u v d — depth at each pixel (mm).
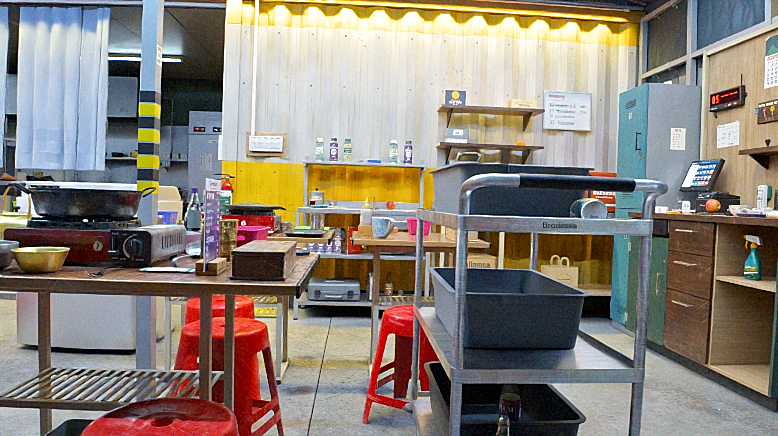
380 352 2124
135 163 7221
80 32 4321
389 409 2290
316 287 3968
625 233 1124
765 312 2721
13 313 3741
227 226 1395
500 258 3967
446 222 1228
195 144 6533
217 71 6777
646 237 1133
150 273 1173
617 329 3889
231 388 1522
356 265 4437
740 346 2718
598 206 1142
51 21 4306
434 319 1676
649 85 3548
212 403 1143
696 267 2827
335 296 3937
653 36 4367
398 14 4391
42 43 4282
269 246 1241
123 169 7213
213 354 1695
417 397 1856
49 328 1502
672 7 4012
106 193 1280
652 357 3180
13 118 6998
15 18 4746
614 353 1289
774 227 2709
